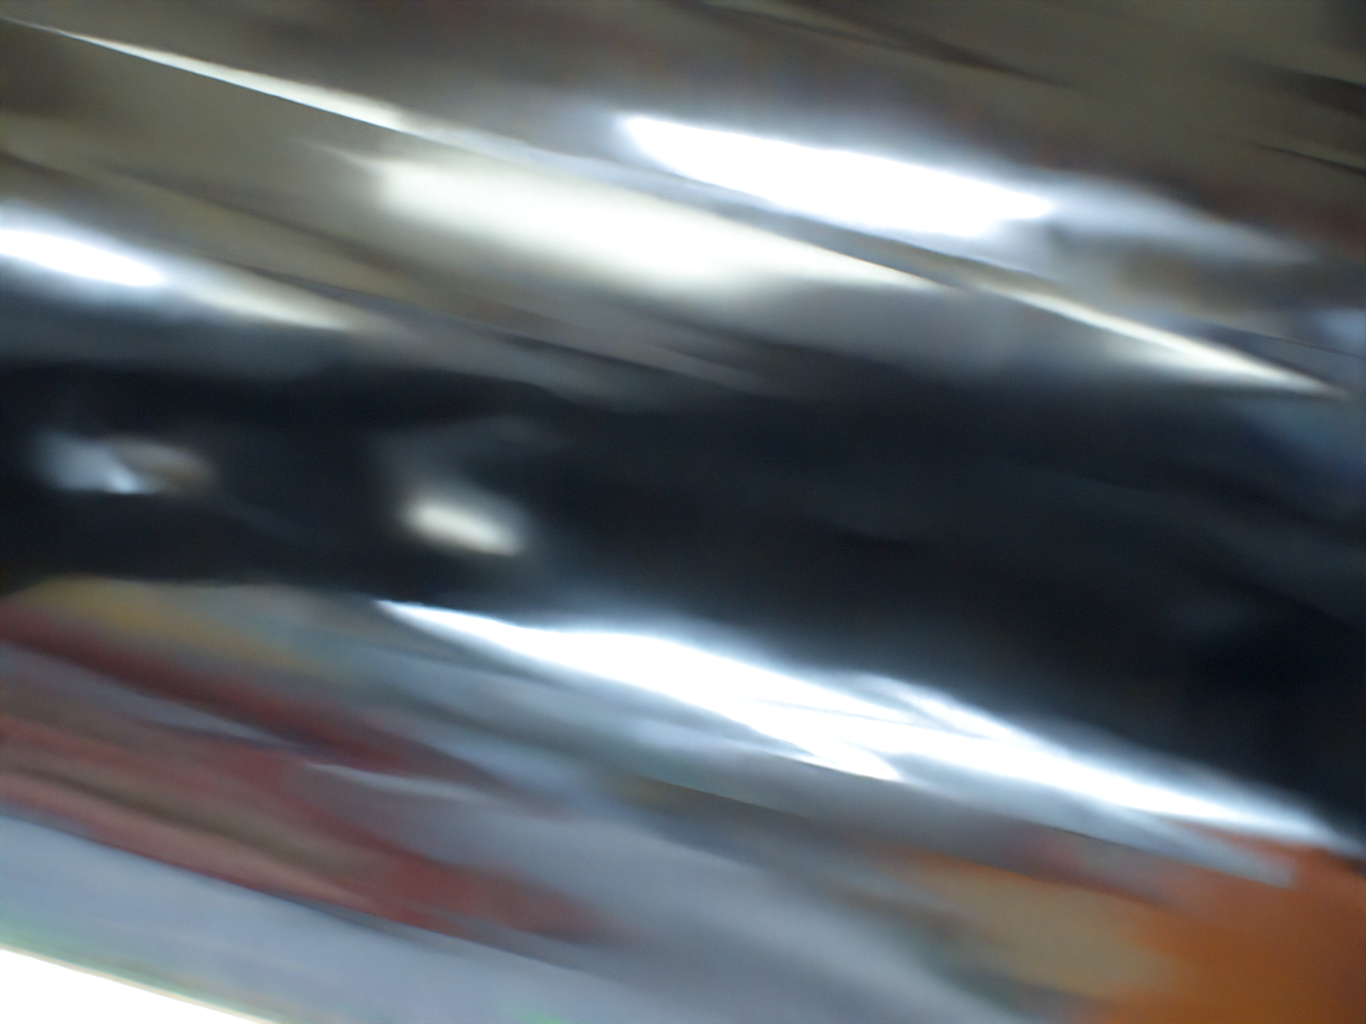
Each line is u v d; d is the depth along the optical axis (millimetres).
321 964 131
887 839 117
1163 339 109
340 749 120
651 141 110
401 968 129
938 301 110
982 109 109
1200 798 113
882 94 110
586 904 123
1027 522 111
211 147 112
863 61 110
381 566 115
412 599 116
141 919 132
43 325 114
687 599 114
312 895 127
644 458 112
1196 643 111
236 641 118
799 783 116
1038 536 111
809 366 111
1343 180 109
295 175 112
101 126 112
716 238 110
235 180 112
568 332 111
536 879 122
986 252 110
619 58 110
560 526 114
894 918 119
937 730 114
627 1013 127
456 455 113
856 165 110
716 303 111
